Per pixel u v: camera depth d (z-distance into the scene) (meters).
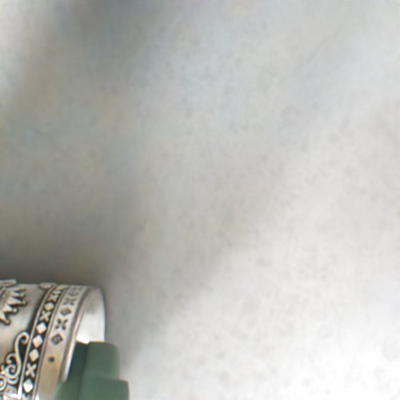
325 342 0.287
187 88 0.284
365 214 0.287
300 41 0.285
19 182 0.282
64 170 0.283
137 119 0.283
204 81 0.284
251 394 0.286
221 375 0.286
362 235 0.287
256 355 0.286
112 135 0.283
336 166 0.286
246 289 0.286
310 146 0.286
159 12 0.283
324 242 0.287
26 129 0.282
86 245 0.283
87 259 0.283
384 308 0.288
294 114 0.285
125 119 0.283
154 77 0.283
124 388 0.238
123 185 0.284
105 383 0.239
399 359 0.288
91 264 0.284
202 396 0.286
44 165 0.282
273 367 0.287
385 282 0.288
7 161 0.282
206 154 0.284
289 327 0.287
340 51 0.286
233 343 0.286
